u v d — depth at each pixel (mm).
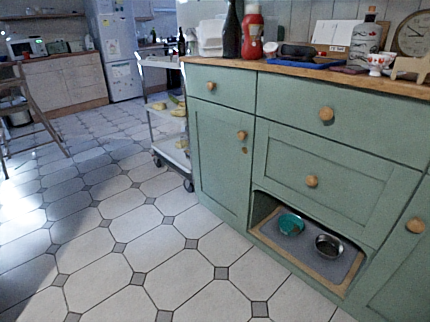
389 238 541
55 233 1157
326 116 540
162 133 2367
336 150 586
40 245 1078
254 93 740
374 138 495
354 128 526
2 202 1392
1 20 2485
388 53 574
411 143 435
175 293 873
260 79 699
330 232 1038
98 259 1019
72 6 3041
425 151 418
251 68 685
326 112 536
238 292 870
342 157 579
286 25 928
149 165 1799
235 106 833
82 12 3166
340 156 582
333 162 613
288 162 745
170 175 1665
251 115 788
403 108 425
